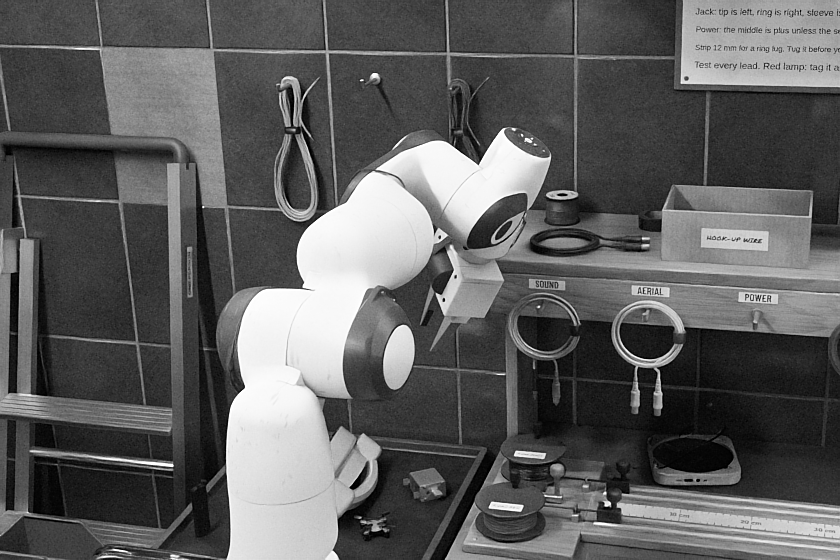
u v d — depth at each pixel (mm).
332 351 1359
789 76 1962
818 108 1974
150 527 2382
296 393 1355
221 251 2328
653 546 1873
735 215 1842
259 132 2231
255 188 2268
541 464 2019
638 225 2038
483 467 2269
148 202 2336
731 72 1983
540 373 2243
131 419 2313
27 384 2432
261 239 2299
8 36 2296
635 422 2227
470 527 1950
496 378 2268
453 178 1702
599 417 2241
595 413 2241
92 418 2326
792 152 2006
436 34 2092
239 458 1348
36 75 2308
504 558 1869
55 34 2271
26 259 2404
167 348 2427
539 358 1929
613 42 2022
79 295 2439
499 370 2262
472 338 2255
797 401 2138
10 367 2537
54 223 2401
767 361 2128
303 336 1371
